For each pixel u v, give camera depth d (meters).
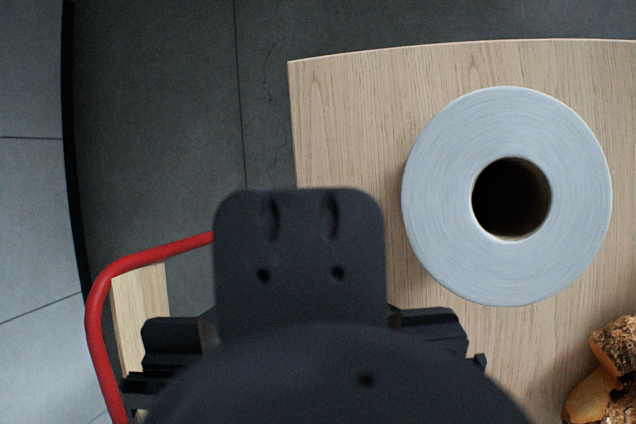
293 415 0.055
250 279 0.104
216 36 1.210
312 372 0.064
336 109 0.423
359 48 1.118
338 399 0.059
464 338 0.170
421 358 0.069
